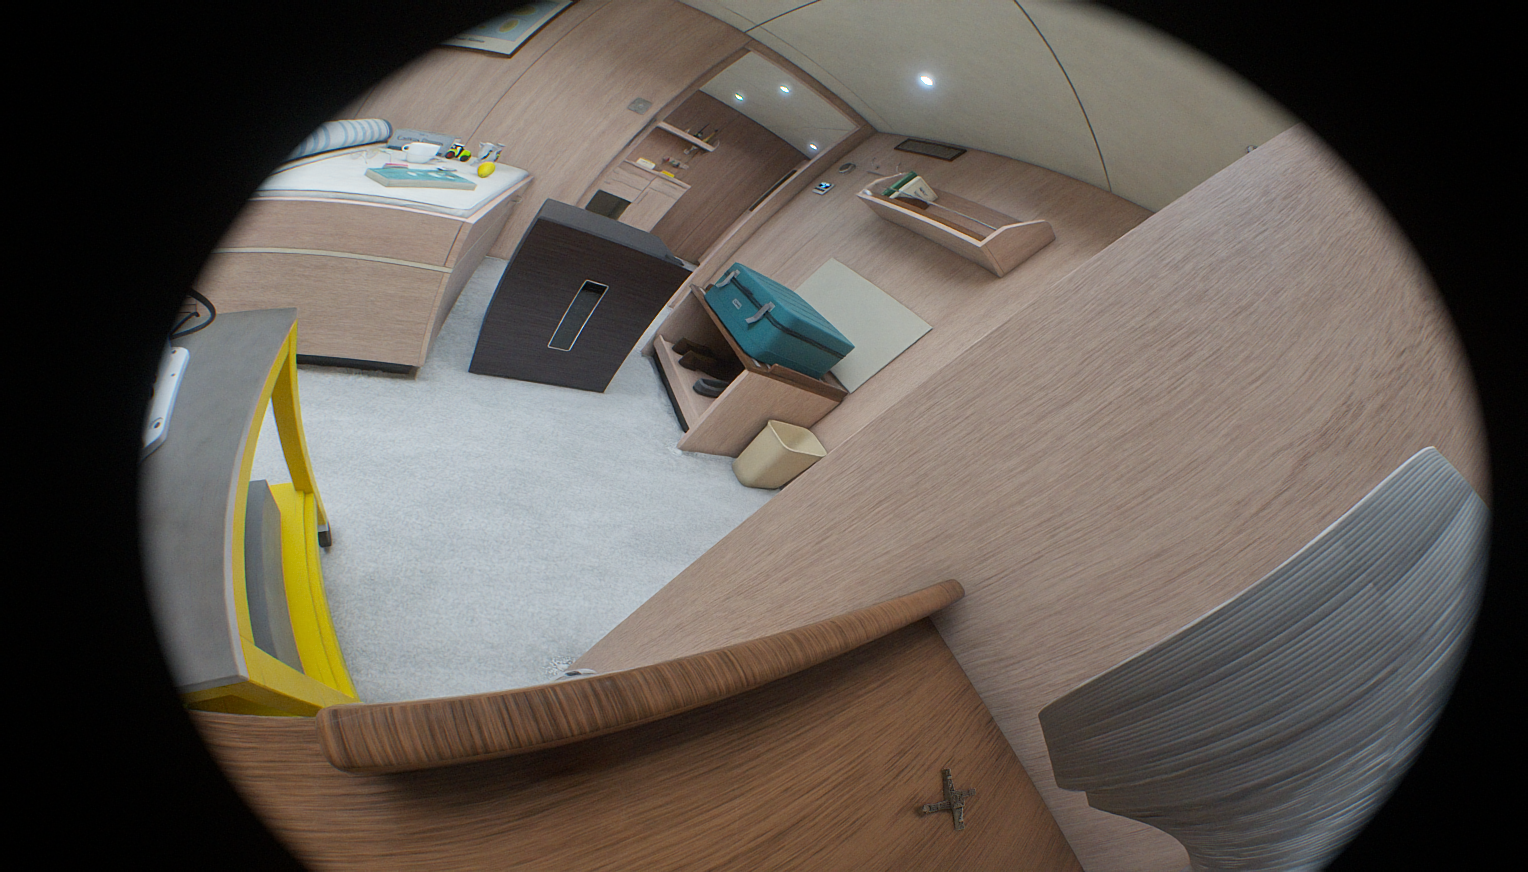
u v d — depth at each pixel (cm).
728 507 134.4
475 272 118.9
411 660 43.9
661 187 222.7
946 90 67.1
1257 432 10.8
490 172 59.9
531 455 93.1
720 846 6.4
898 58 54.3
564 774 5.9
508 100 50.7
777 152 256.1
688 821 6.6
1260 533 10.8
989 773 13.9
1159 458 14.1
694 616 34.4
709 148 220.8
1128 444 15.0
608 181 196.8
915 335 129.4
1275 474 10.3
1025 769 16.1
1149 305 13.6
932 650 18.3
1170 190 53.3
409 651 44.6
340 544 43.7
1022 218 101.0
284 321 12.8
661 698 6.6
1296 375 9.0
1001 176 102.4
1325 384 7.9
